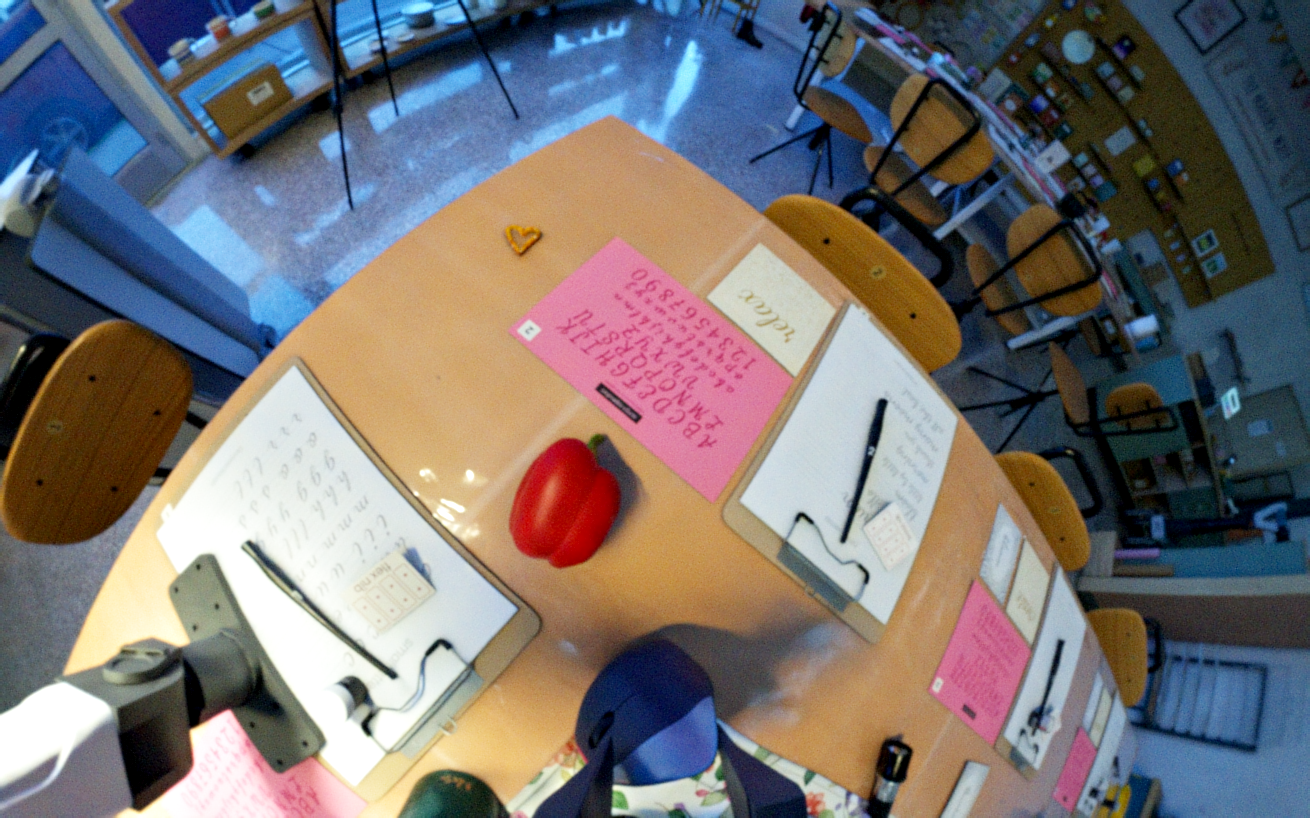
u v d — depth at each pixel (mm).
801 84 2000
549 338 307
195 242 954
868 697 278
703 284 353
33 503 155
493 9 1457
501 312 307
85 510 233
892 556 306
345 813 176
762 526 298
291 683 195
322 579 223
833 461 324
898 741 261
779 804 89
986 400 1493
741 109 1696
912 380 374
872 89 2360
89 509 239
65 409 188
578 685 245
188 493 209
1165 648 824
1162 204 1207
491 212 332
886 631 298
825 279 391
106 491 265
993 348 1629
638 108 1522
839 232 411
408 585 230
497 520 266
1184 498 1224
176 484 211
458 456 272
